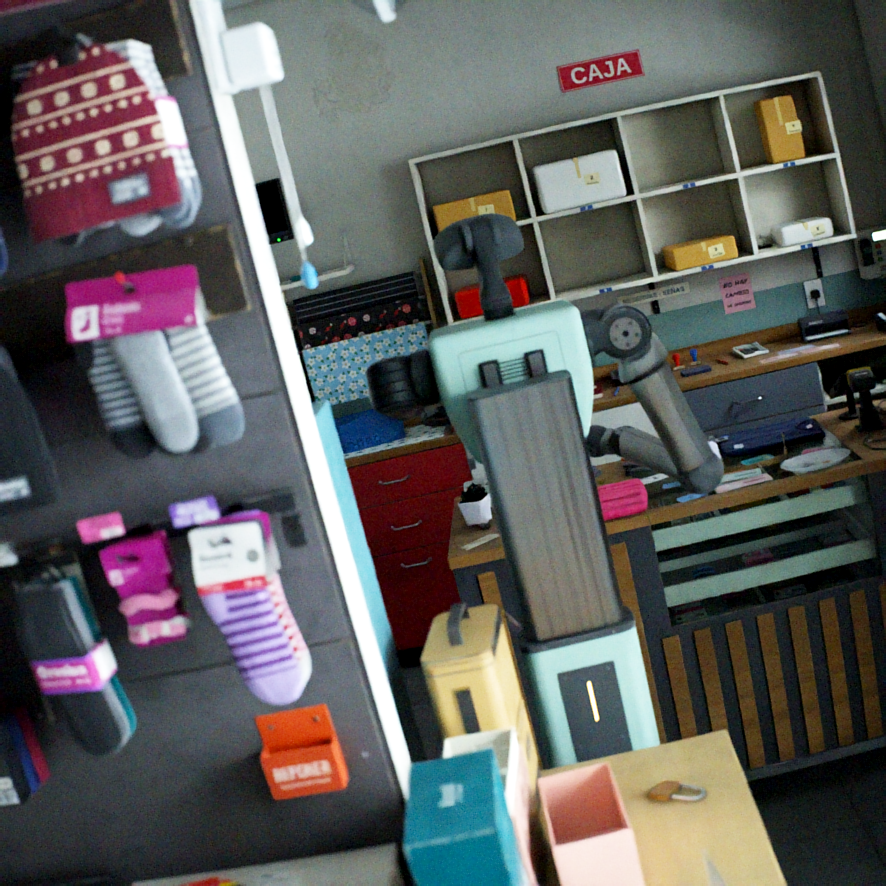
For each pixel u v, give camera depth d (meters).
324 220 5.193
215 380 1.626
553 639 2.516
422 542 5.001
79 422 1.798
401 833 1.919
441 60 5.039
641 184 5.110
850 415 3.664
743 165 5.077
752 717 3.357
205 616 1.853
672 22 4.971
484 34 5.010
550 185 4.871
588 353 2.539
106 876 1.934
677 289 5.195
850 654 3.319
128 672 1.878
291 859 1.937
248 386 1.778
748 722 3.360
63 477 1.816
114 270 1.734
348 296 5.197
